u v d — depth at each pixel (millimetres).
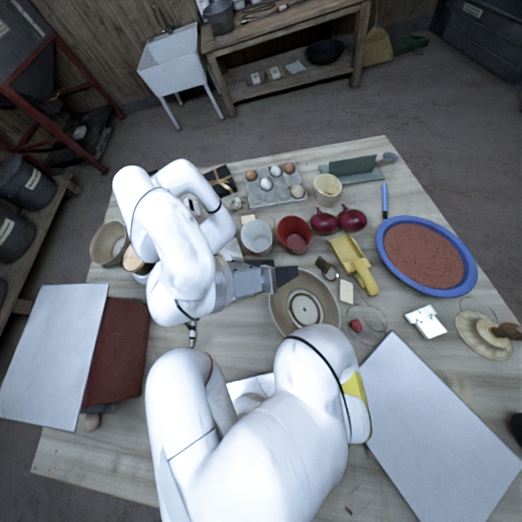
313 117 2053
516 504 397
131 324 696
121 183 468
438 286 550
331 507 454
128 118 3130
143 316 748
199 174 572
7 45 1851
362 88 2064
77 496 1121
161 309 305
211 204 573
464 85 1746
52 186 2280
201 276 294
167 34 2330
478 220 1240
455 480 416
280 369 317
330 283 669
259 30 1718
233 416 404
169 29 2275
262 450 224
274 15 1783
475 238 1200
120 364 626
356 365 356
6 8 1910
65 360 554
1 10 1875
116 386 598
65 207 2454
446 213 1306
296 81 2118
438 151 1522
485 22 1681
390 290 617
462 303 559
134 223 388
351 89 2101
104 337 606
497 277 1090
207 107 2676
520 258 1102
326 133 1904
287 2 1844
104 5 2210
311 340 341
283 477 213
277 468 216
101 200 2331
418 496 418
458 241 578
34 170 2147
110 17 2290
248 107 2432
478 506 395
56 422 486
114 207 1146
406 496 422
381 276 640
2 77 1754
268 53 2510
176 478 247
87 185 2553
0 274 1884
